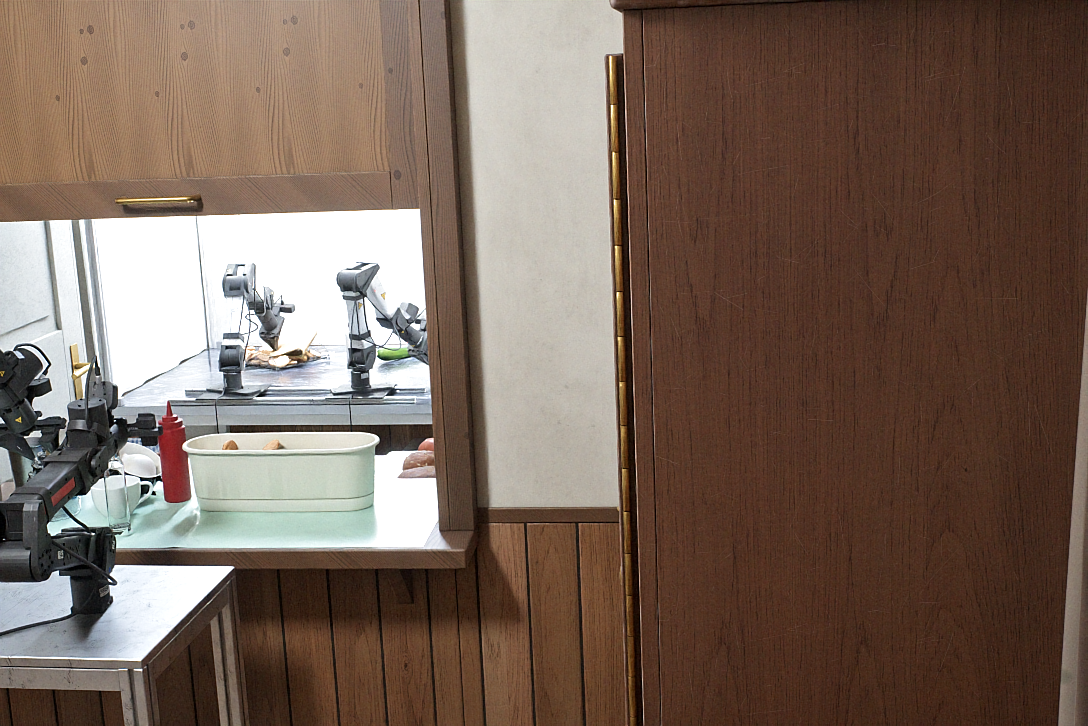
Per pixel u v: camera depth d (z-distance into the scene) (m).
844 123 1.379
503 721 2.733
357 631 2.726
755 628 1.502
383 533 2.612
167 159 2.544
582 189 2.500
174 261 5.359
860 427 1.443
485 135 2.498
